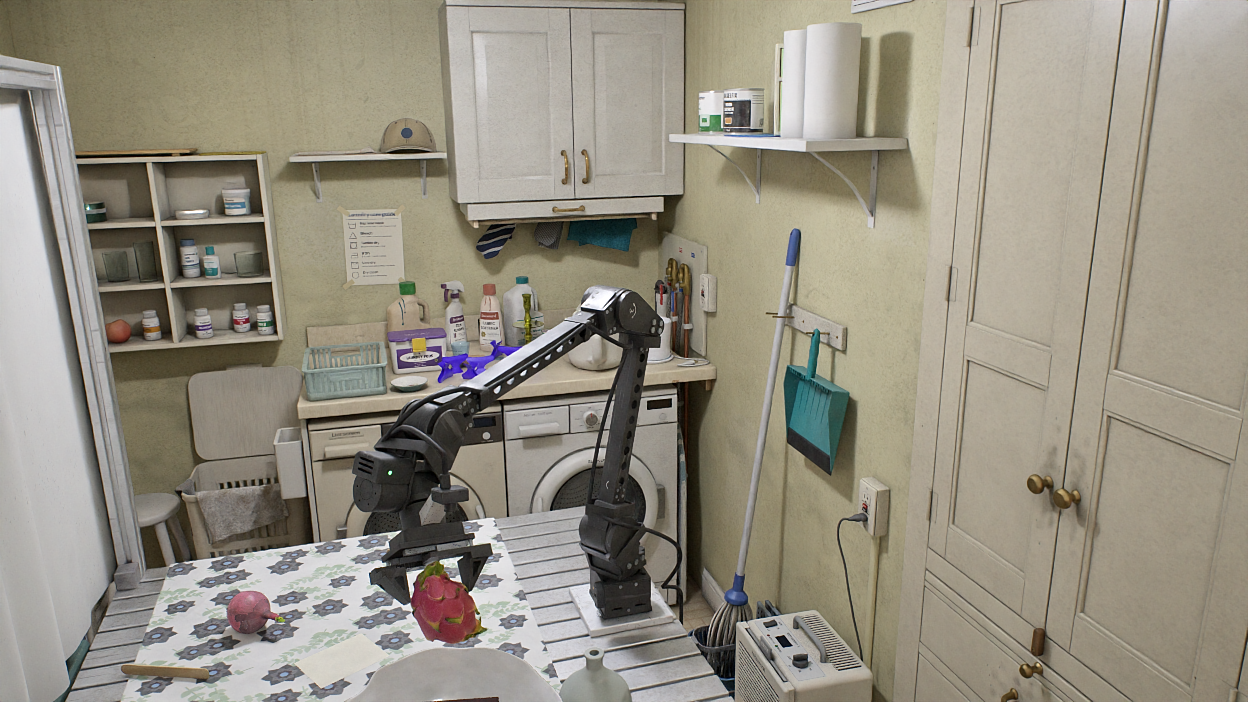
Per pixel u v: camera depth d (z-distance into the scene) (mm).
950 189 1696
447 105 3045
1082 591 1459
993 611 1680
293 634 1533
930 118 1770
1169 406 1263
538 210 3048
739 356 2825
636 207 3140
